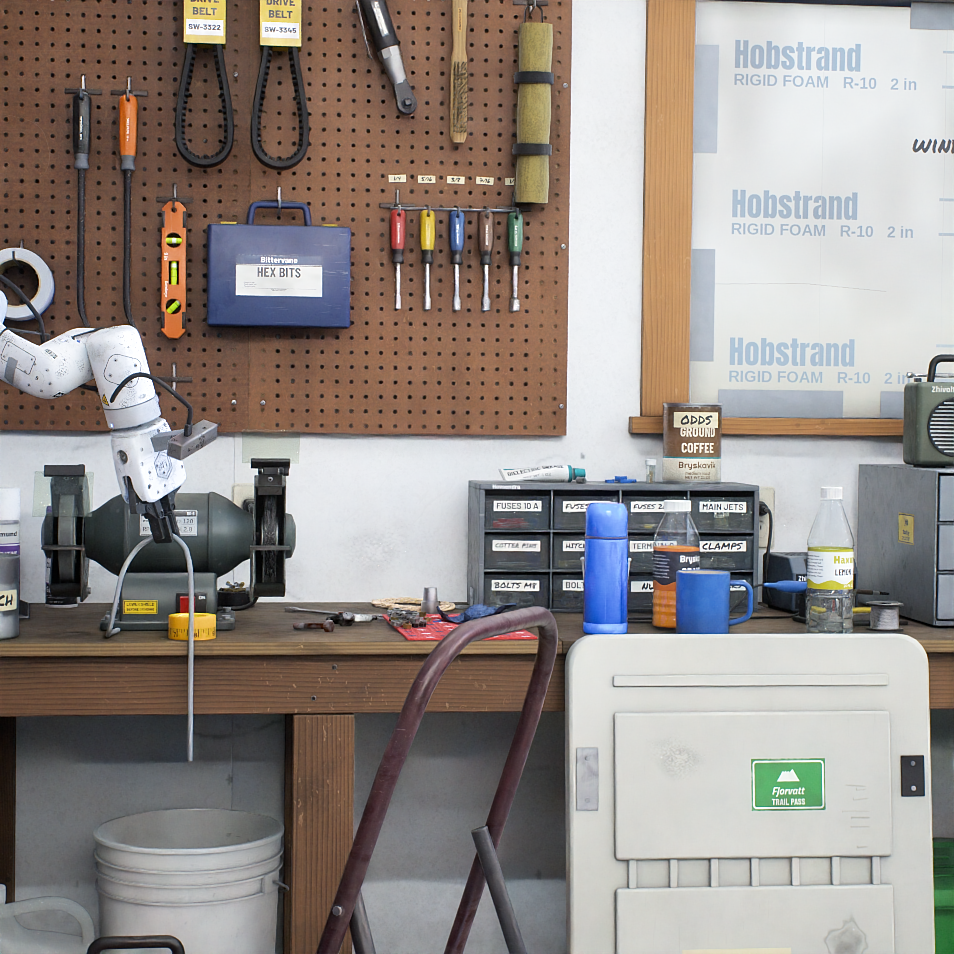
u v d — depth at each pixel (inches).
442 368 129.63
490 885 89.72
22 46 125.48
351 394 128.93
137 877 114.70
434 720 131.43
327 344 128.61
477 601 124.46
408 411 130.43
